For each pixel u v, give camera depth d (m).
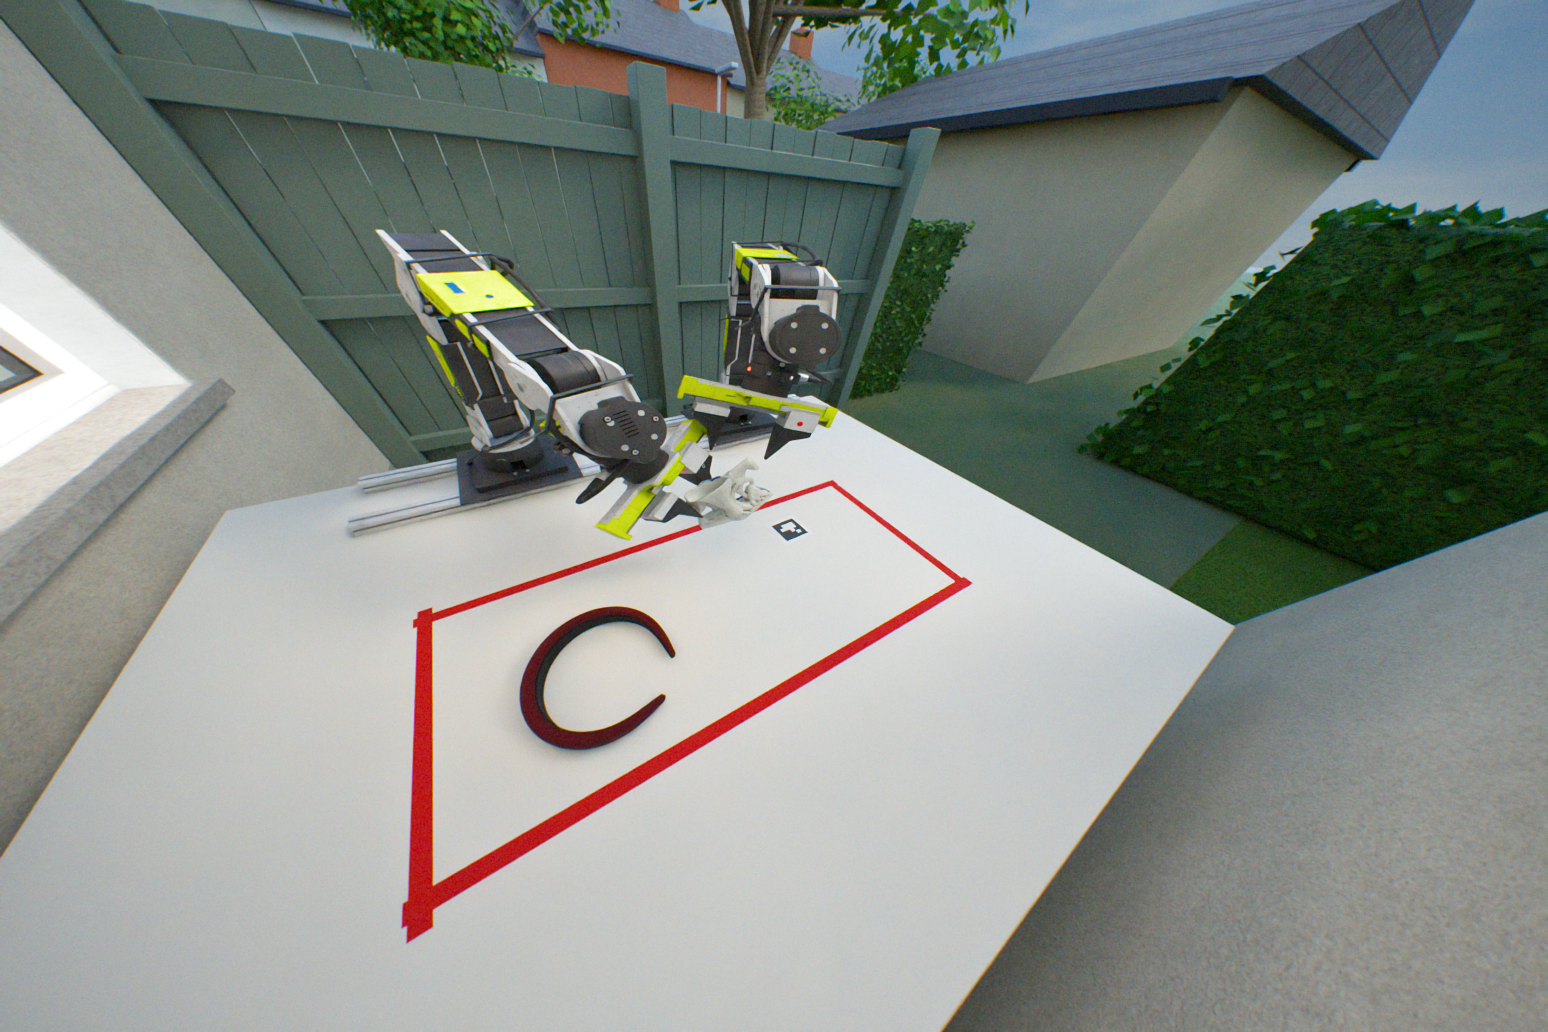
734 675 0.445
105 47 0.773
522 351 0.343
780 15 3.717
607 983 0.265
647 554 0.591
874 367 2.799
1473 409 1.375
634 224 1.459
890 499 0.741
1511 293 1.260
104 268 0.691
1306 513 1.772
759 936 0.286
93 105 0.784
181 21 0.811
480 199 1.215
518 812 0.336
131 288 0.728
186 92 0.843
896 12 4.243
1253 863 0.350
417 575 0.536
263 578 0.519
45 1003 0.247
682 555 0.593
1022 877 0.319
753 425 0.876
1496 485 1.373
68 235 0.652
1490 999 0.205
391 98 0.975
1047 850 0.334
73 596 0.474
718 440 0.835
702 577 0.560
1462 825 0.280
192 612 0.473
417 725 0.386
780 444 0.469
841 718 0.413
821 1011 0.260
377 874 0.301
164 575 0.583
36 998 0.248
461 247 0.409
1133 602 0.565
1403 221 1.376
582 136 1.191
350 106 0.955
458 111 1.041
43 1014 0.244
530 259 1.381
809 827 0.338
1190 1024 0.274
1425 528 1.535
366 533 0.592
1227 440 1.897
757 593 0.542
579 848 0.319
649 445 0.324
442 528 0.613
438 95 1.036
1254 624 0.800
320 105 0.933
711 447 0.462
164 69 0.814
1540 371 1.264
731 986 0.267
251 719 0.383
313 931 0.277
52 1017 0.243
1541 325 1.240
